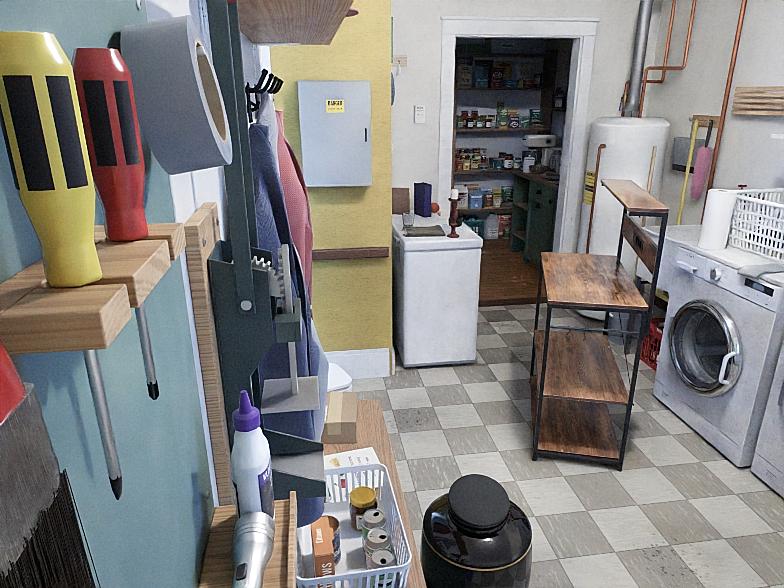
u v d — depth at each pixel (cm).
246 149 78.0
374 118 296.7
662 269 330.3
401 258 340.1
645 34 374.0
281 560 61.4
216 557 61.9
